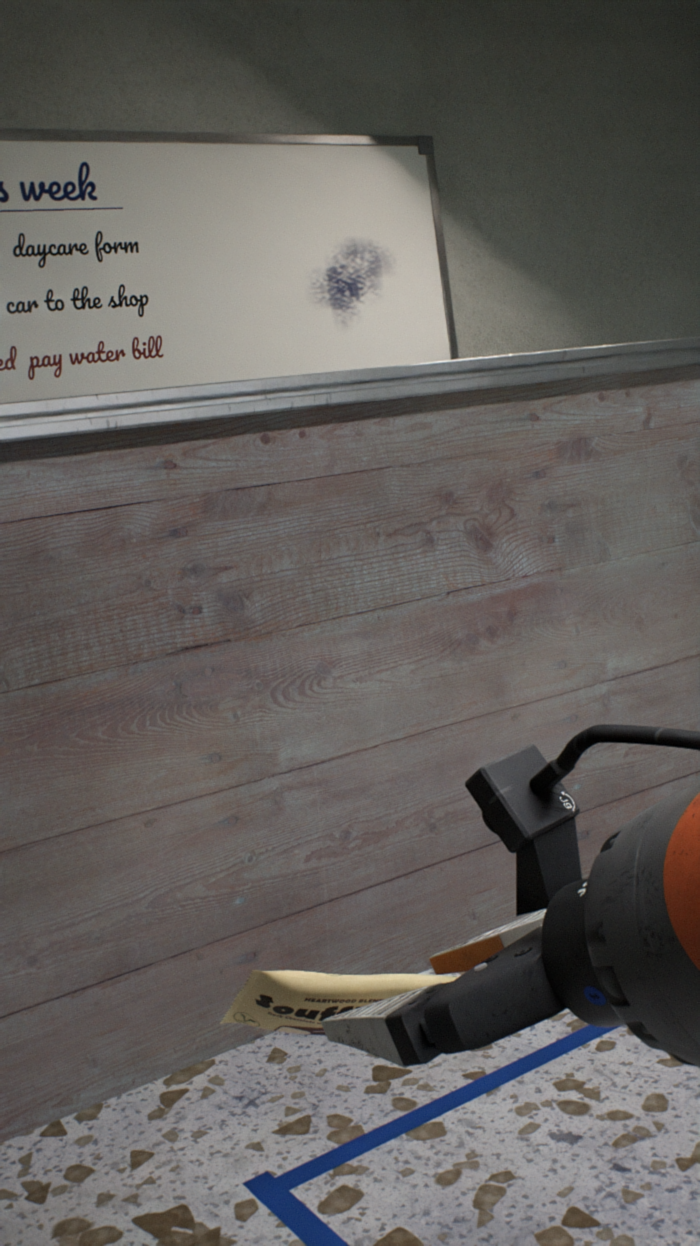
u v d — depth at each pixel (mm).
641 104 2274
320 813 1168
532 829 489
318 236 1919
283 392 1100
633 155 2270
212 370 1836
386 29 1979
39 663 1019
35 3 1685
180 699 1087
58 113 1709
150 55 1775
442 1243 814
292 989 579
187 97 1807
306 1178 910
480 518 1251
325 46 1923
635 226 2281
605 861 444
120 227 1751
